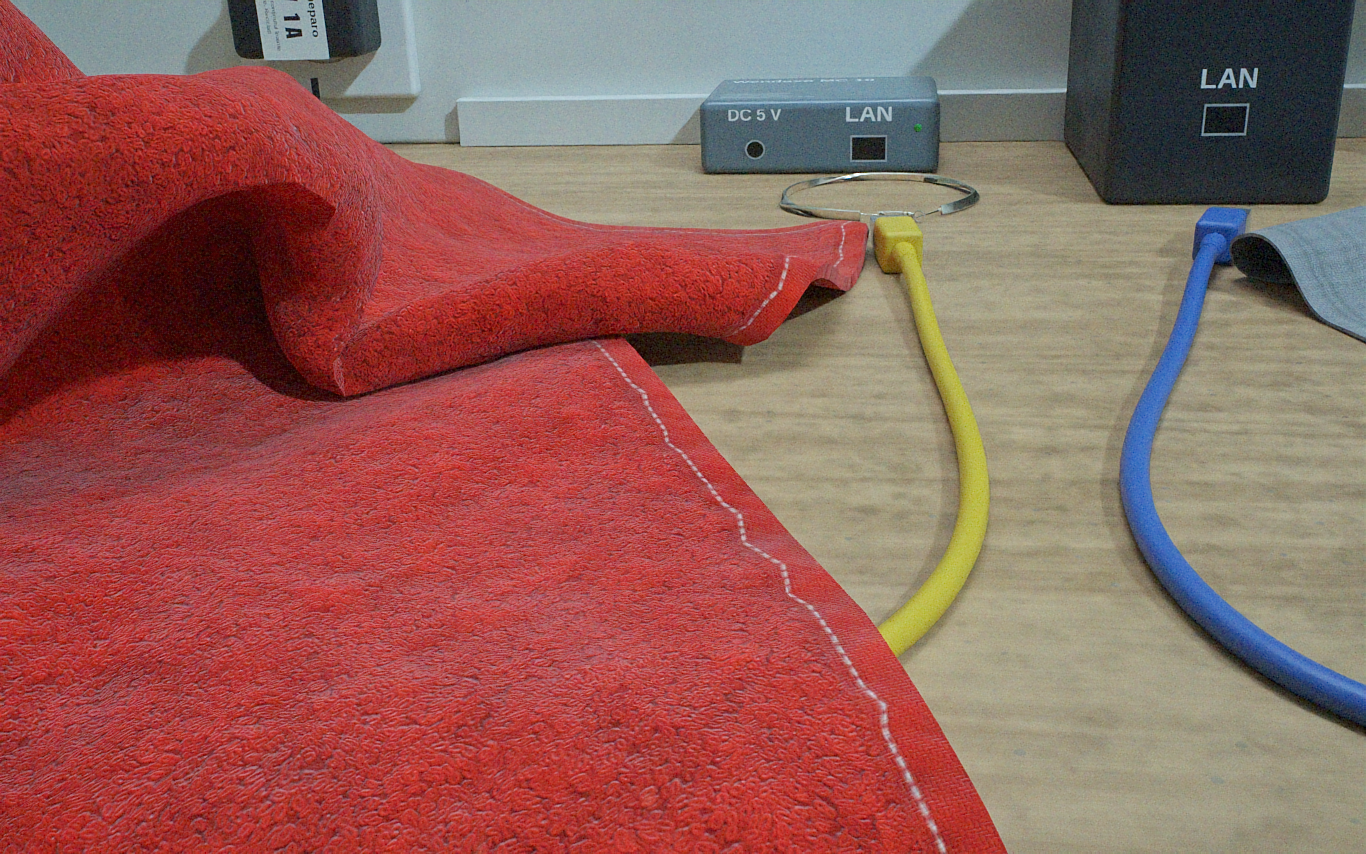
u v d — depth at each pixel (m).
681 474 0.256
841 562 0.230
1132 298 0.369
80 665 0.194
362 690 0.181
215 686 0.184
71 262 0.238
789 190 0.506
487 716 0.174
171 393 0.300
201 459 0.270
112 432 0.285
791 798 0.158
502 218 0.430
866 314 0.363
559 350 0.312
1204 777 0.172
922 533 0.240
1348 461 0.262
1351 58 0.573
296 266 0.287
